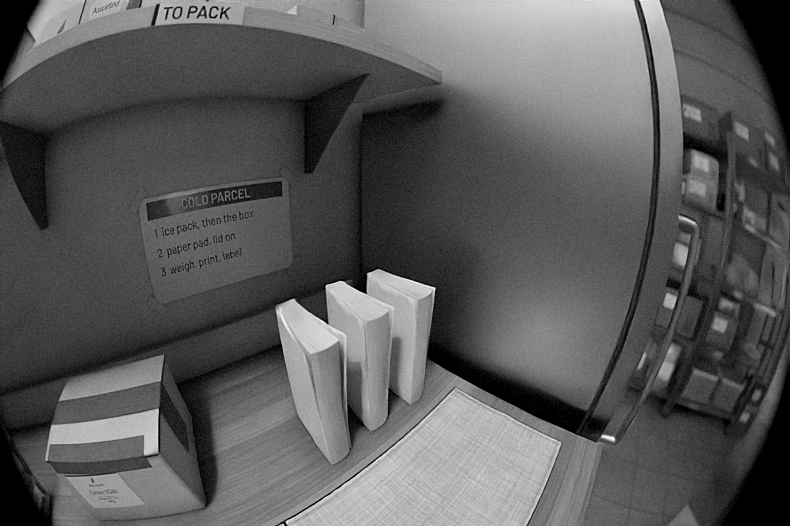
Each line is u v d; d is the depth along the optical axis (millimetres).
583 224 289
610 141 235
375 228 599
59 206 164
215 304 428
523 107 315
